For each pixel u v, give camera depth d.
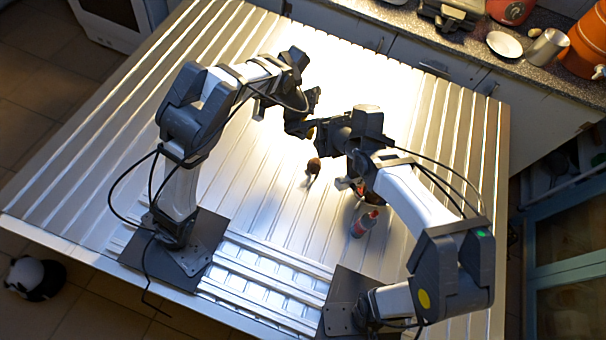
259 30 1.279
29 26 2.084
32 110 1.809
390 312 0.610
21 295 1.306
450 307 0.438
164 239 0.745
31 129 1.755
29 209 0.829
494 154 1.168
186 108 0.531
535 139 1.518
